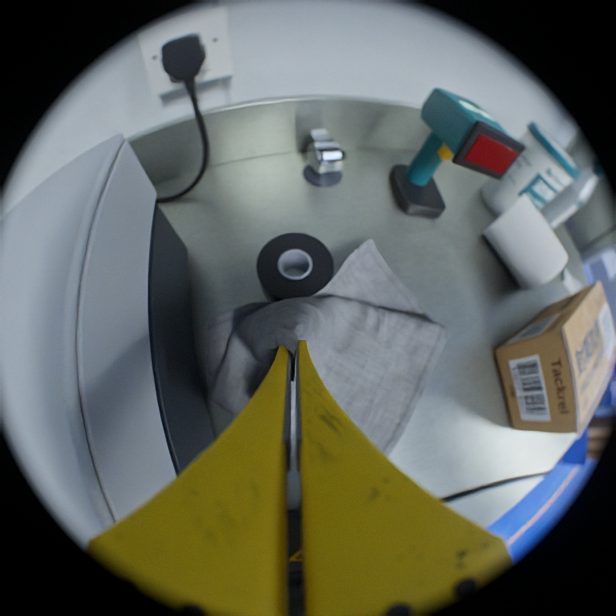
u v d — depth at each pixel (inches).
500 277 10.29
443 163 12.77
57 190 3.05
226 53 4.99
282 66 6.94
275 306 5.59
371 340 8.48
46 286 2.39
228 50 4.89
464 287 9.87
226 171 11.06
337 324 8.46
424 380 8.37
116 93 5.06
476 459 7.50
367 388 8.28
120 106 5.81
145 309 4.96
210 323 8.22
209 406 7.78
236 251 9.62
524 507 30.88
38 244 2.61
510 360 7.80
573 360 4.73
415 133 11.24
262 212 10.29
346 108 9.30
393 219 10.67
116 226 3.92
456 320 9.34
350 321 8.68
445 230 10.80
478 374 8.67
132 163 4.46
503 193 10.28
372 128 10.78
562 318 5.91
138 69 4.56
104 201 3.40
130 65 4.15
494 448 7.63
